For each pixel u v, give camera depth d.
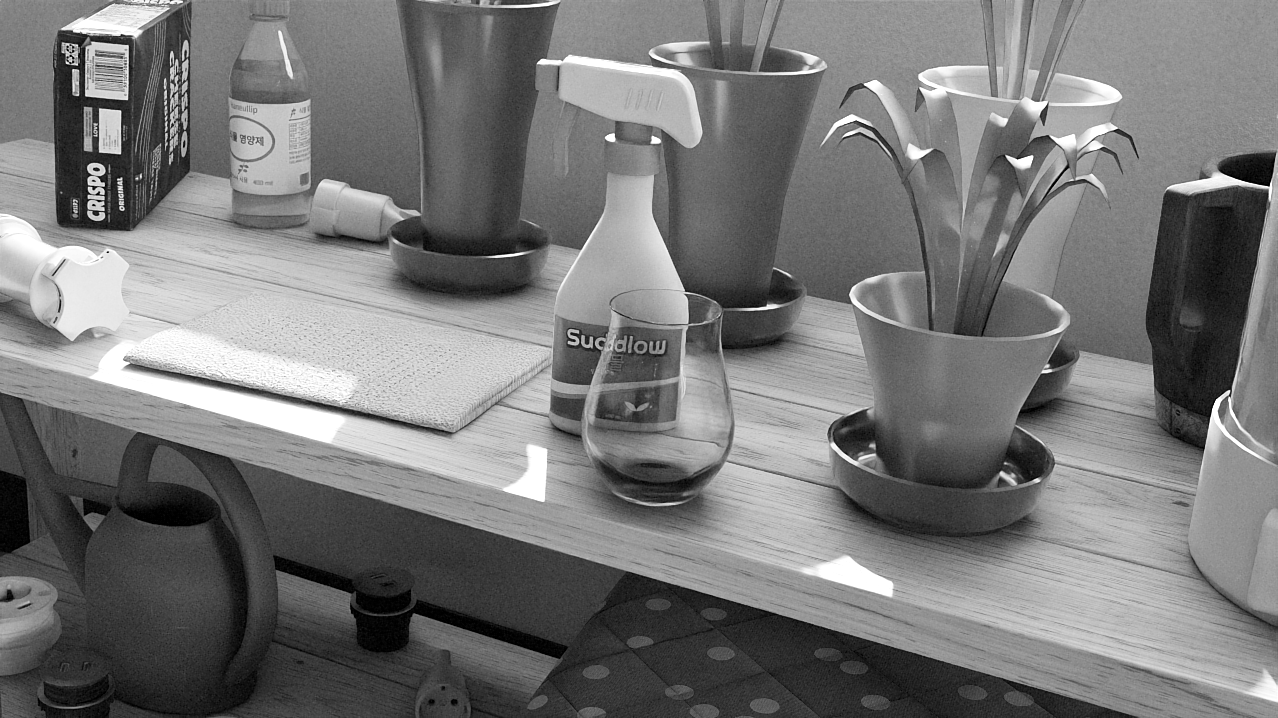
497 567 1.679
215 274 1.274
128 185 1.356
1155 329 1.032
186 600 1.367
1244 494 0.842
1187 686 0.785
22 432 1.507
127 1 1.479
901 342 0.882
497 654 1.533
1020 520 0.941
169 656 1.382
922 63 1.342
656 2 1.431
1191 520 0.912
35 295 1.107
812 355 1.185
